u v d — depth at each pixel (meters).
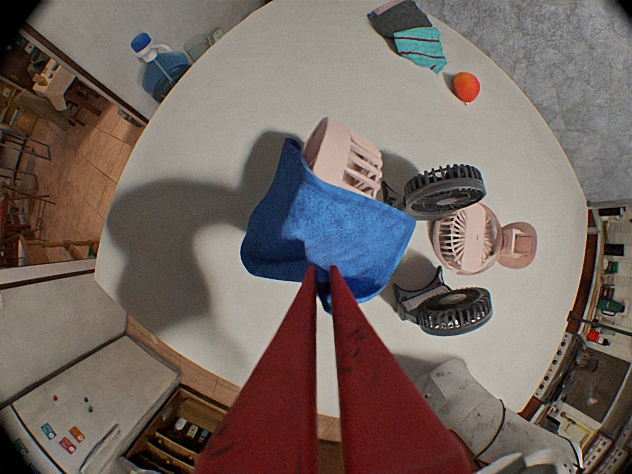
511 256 0.269
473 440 0.166
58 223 0.843
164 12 0.292
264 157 0.302
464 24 0.312
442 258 0.324
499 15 0.198
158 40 0.393
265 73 0.296
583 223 0.480
